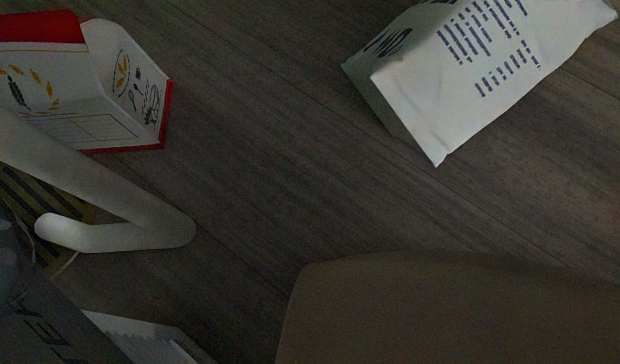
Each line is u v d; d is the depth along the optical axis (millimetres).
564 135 673
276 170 695
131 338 499
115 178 481
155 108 710
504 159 669
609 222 629
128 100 652
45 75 594
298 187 684
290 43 763
